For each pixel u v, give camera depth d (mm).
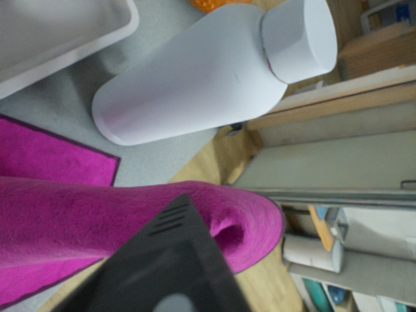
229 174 1788
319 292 2170
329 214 1771
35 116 230
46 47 238
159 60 174
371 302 1809
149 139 241
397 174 1087
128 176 289
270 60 134
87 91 263
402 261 1864
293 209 2171
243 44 136
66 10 253
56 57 225
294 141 1803
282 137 1839
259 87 145
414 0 4272
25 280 212
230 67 138
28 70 208
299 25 119
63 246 86
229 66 138
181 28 359
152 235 53
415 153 1143
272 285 2066
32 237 89
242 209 81
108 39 257
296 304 2312
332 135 1618
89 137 262
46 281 224
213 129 391
